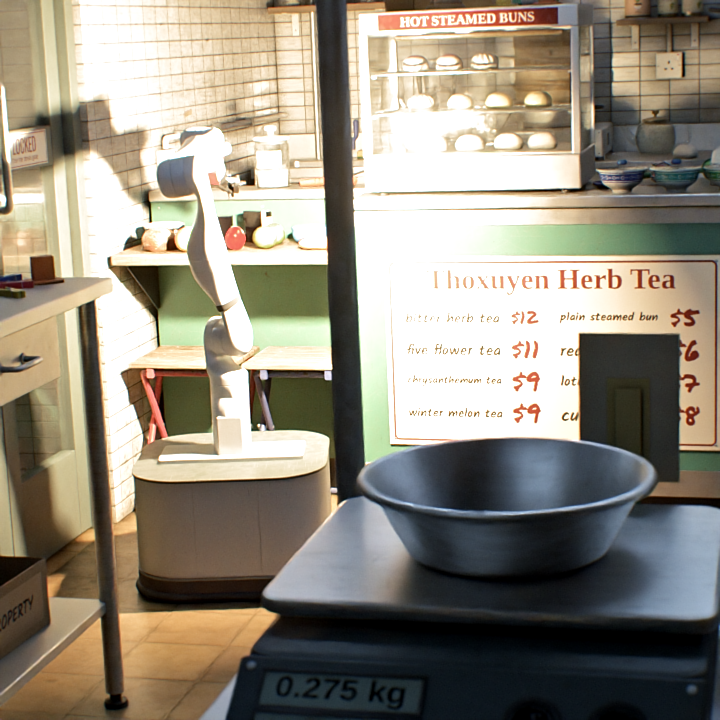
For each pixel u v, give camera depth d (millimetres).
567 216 4152
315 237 4373
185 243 4404
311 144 5980
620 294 4155
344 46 1320
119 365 4553
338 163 1335
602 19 5661
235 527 3834
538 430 4278
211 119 5282
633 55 5660
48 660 2982
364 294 4324
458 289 4253
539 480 1238
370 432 4397
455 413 4323
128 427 4621
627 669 994
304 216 4627
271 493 3817
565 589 1079
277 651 1046
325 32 1316
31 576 3057
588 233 4150
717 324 4112
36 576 3074
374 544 1191
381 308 4320
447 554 1101
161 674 3447
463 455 1247
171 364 4490
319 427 4744
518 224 4186
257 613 3789
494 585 1093
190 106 5090
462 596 1074
